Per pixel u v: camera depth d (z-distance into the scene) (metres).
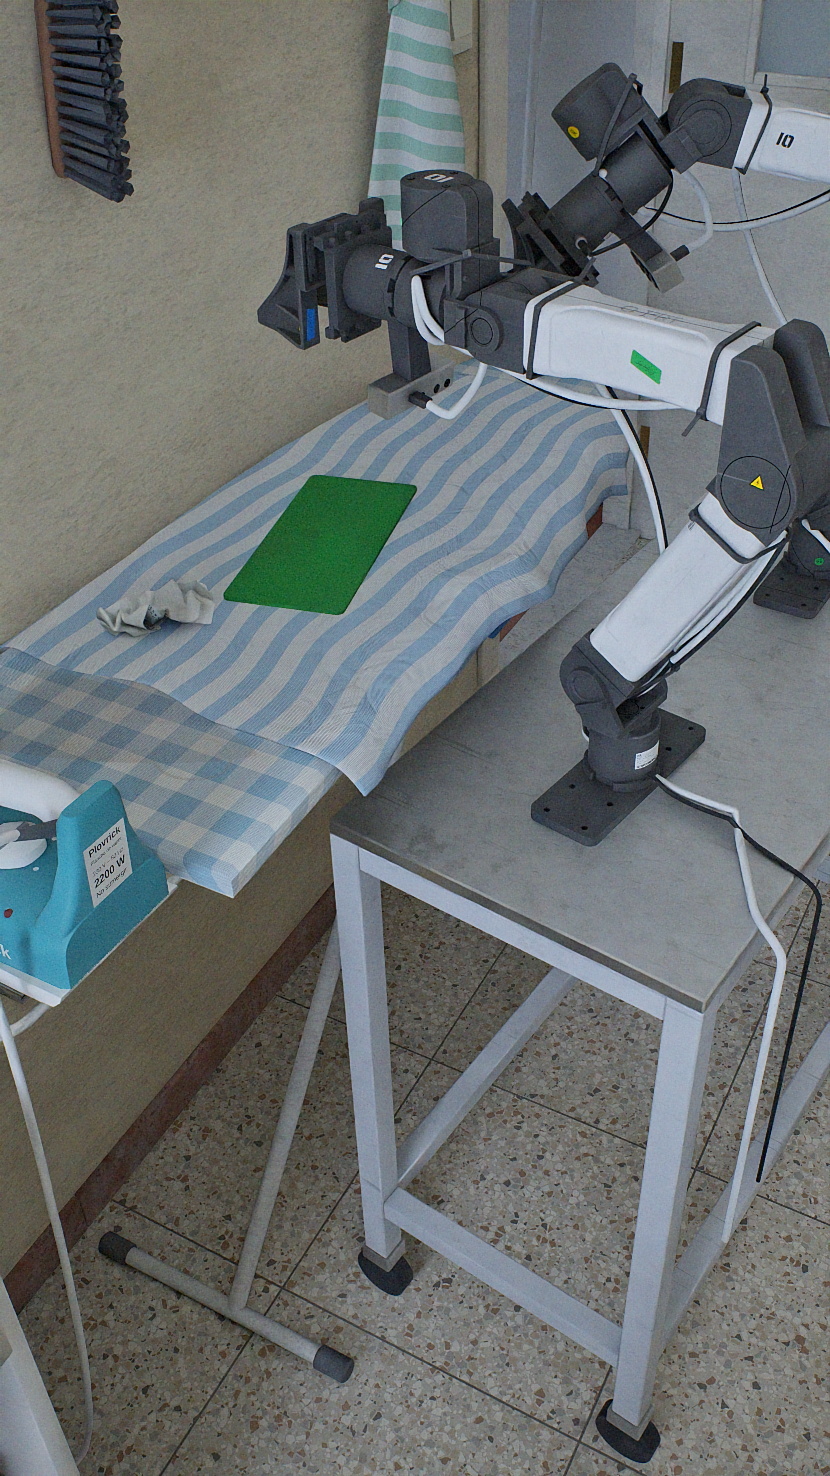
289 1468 1.494
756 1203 1.740
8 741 1.123
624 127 1.215
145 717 1.144
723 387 0.923
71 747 1.114
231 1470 1.494
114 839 0.868
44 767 1.094
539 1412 1.535
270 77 1.431
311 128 1.524
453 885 1.129
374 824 1.184
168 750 1.107
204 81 1.339
